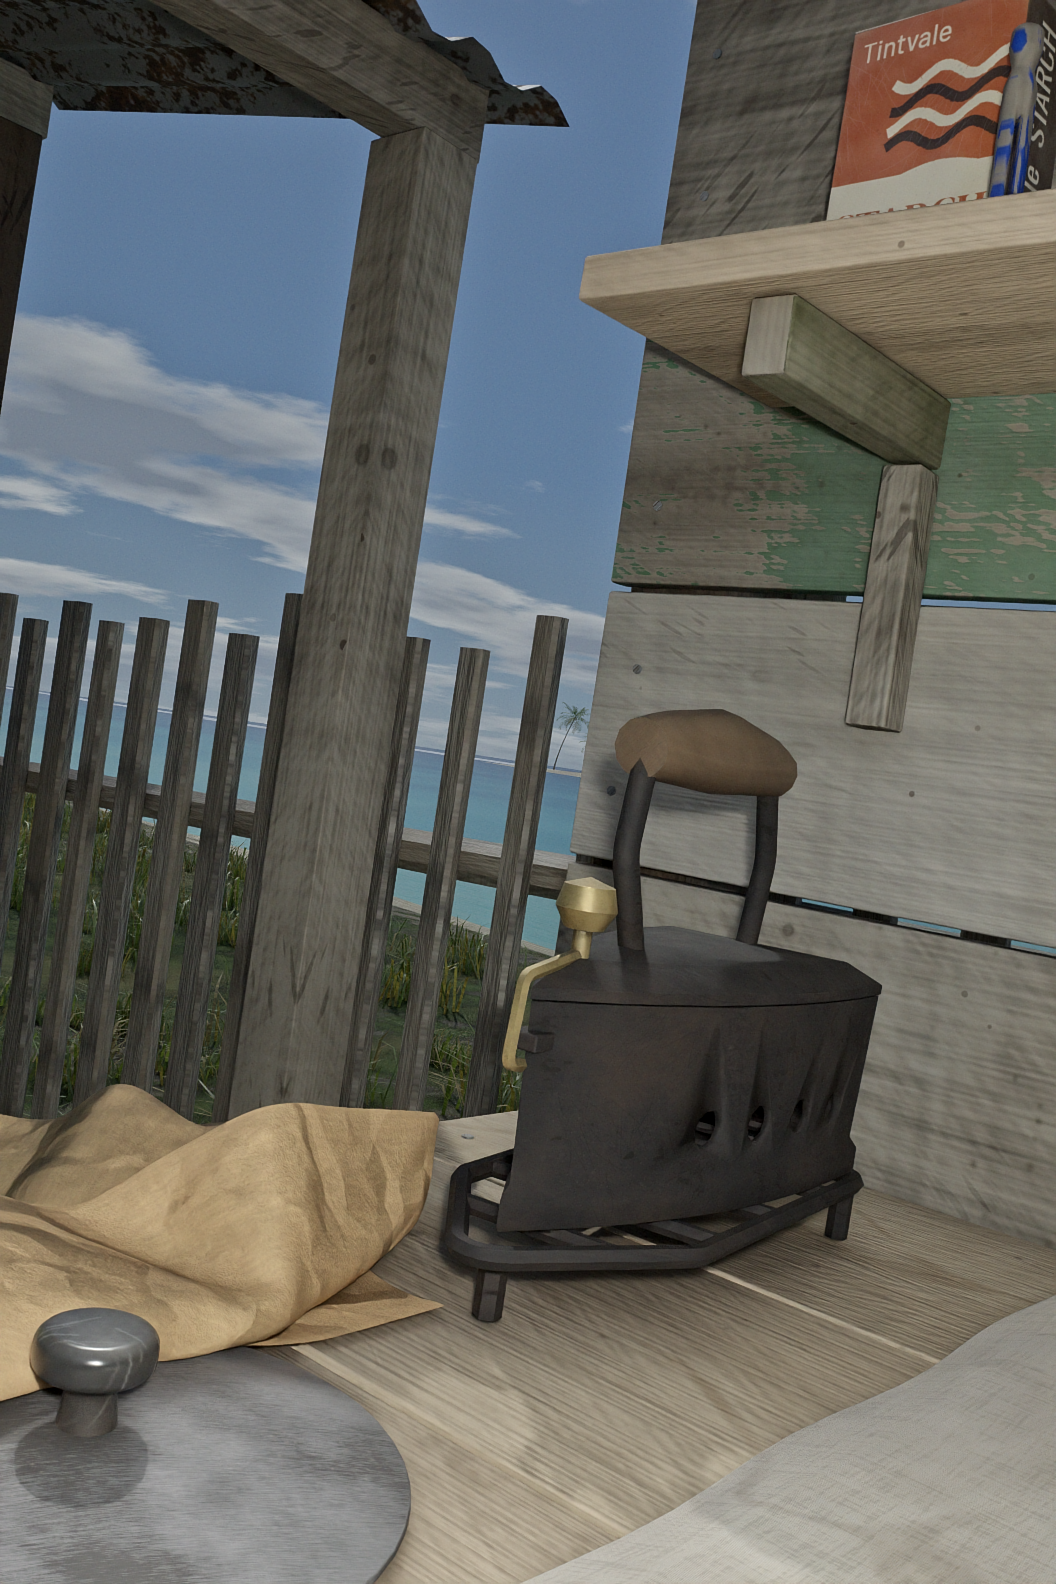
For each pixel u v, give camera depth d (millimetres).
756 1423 449
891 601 758
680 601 880
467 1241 477
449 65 1074
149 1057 1437
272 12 948
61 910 1548
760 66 870
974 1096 736
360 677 1077
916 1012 760
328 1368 450
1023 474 743
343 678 1065
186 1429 361
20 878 7104
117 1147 516
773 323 644
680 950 555
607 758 908
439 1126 753
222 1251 451
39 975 1589
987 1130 730
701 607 869
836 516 814
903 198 696
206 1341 409
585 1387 458
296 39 965
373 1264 514
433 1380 446
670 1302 545
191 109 1465
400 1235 535
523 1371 463
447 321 1097
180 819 1429
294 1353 451
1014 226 555
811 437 828
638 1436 428
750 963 564
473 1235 588
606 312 712
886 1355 522
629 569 907
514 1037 478
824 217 833
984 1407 459
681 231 900
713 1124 637
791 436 837
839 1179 649
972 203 567
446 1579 338
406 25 1016
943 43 686
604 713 912
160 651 1479
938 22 688
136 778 1479
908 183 694
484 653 1178
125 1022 4187
